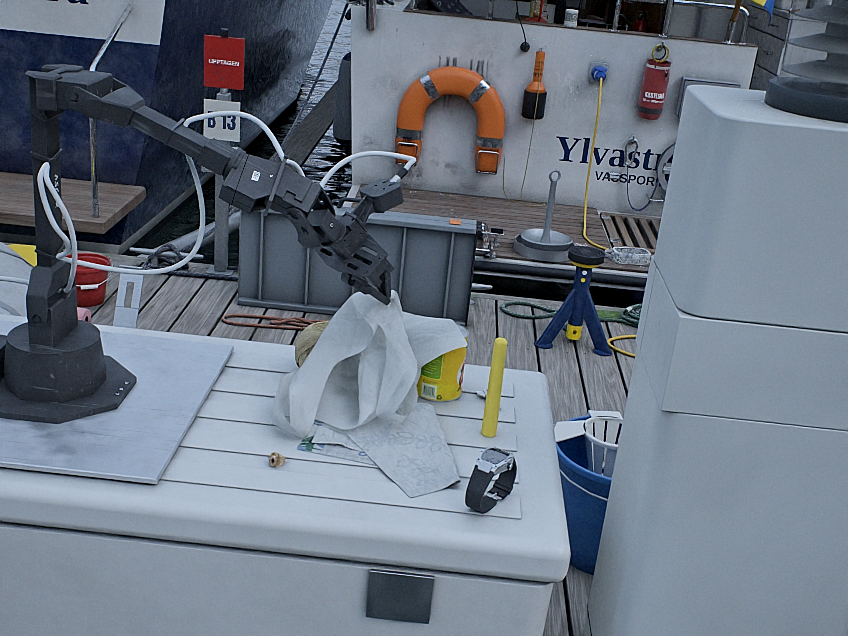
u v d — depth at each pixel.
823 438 1.184
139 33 4.260
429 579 1.236
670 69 4.538
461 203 4.652
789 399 1.167
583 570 2.115
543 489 1.334
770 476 1.207
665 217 1.268
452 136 4.710
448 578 1.242
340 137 5.622
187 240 4.136
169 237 5.218
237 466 1.312
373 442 1.393
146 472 1.261
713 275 1.116
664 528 1.243
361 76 4.629
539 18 5.284
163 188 5.027
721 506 1.226
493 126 4.561
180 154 5.120
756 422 1.181
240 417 1.433
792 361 1.149
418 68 4.601
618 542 1.345
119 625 1.303
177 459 1.314
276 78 7.062
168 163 4.952
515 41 4.531
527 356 3.120
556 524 1.260
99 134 4.436
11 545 1.262
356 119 4.706
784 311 1.127
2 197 4.174
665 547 1.253
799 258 1.103
